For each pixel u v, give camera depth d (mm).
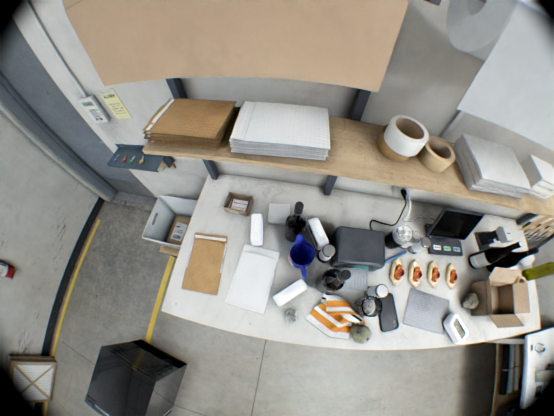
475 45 171
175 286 770
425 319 676
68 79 561
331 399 1135
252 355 1322
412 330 669
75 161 1435
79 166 1489
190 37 235
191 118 502
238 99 635
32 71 623
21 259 1001
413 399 1065
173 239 1406
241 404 1119
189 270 802
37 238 1173
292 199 980
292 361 1300
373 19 184
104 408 679
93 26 202
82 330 1283
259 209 954
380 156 500
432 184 458
